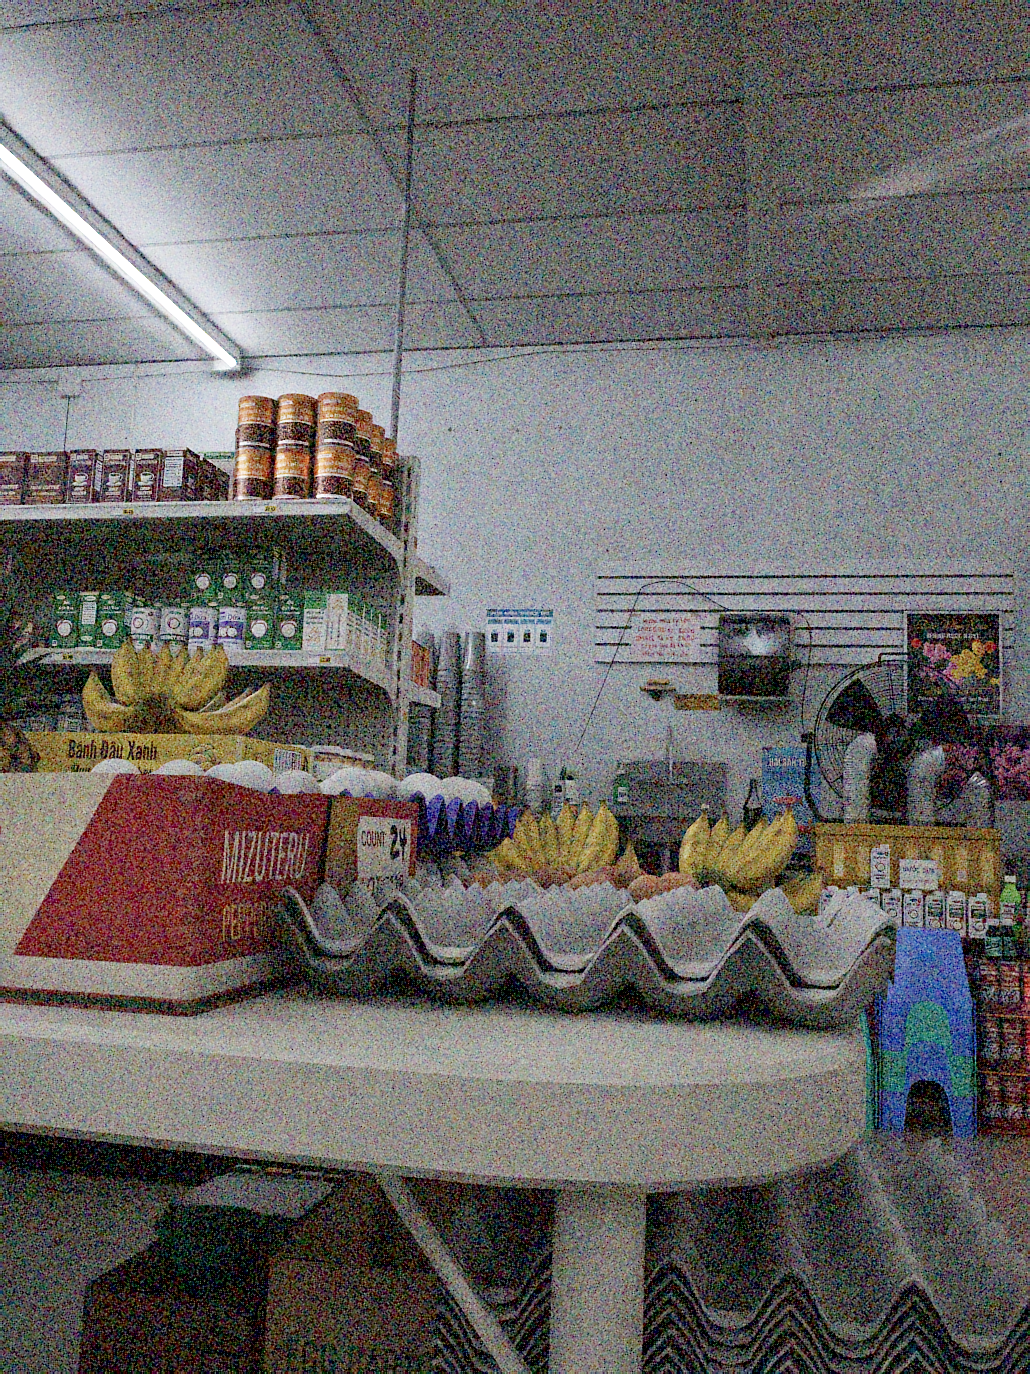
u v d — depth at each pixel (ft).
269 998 1.928
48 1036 1.588
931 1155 2.753
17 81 11.807
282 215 14.226
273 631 9.547
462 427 17.758
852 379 16.727
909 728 15.357
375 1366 3.172
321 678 10.649
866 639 16.152
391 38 10.969
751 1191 2.521
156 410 18.793
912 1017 11.854
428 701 11.511
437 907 2.053
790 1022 1.831
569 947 2.007
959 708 15.186
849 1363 1.872
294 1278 3.234
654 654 16.679
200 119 12.342
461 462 17.687
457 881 2.886
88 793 1.784
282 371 18.458
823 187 13.164
